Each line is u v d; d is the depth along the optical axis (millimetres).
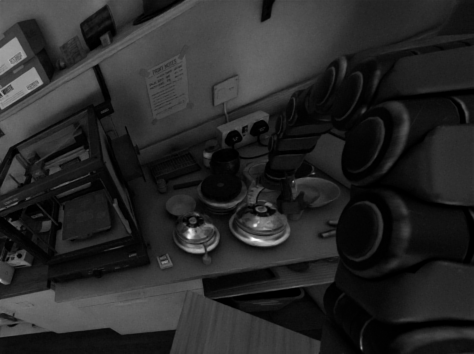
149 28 478
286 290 969
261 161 662
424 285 87
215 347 453
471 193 83
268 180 406
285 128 296
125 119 859
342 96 146
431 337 85
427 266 87
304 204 516
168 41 669
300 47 679
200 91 779
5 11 617
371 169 113
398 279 93
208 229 546
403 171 98
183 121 865
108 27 555
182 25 639
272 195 617
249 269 539
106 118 857
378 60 126
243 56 698
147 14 524
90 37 567
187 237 565
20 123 874
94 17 548
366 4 604
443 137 91
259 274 764
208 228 546
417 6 606
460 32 380
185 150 929
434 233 86
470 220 83
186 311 522
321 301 968
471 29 368
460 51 108
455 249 83
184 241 588
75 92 783
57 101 807
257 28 644
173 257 634
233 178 594
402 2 600
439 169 89
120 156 584
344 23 635
